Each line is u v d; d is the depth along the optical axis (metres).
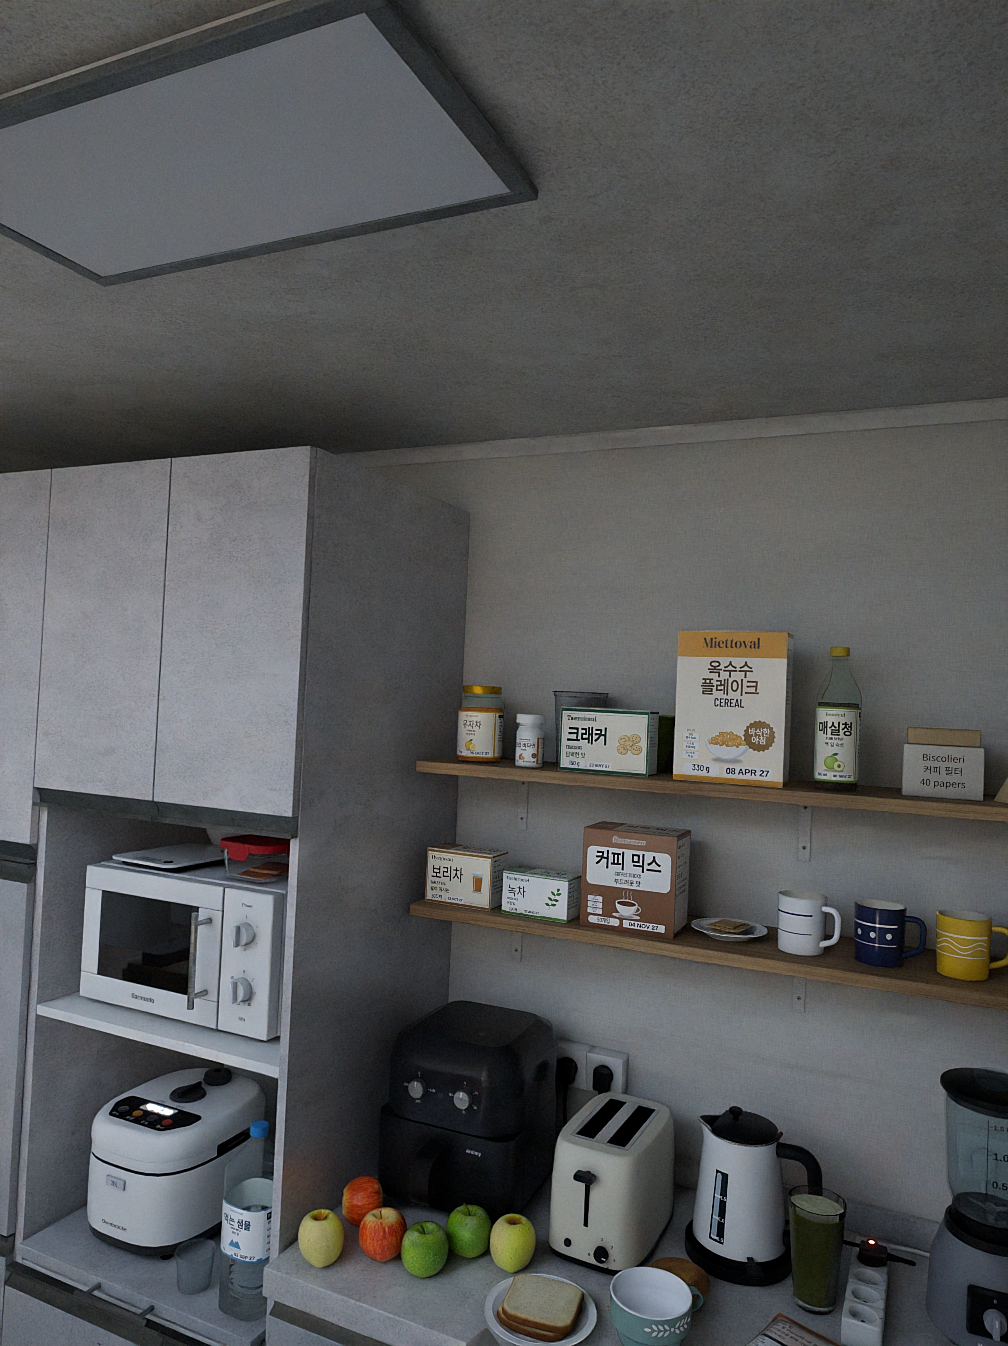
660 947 1.606
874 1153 1.669
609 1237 1.502
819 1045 1.716
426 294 1.294
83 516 1.763
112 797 1.705
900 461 1.702
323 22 0.737
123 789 1.690
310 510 1.551
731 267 1.175
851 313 1.295
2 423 2.057
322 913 1.611
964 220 1.039
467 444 2.049
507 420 1.869
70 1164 1.871
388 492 1.764
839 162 0.939
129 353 1.580
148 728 1.671
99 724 1.722
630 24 0.760
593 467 1.954
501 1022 1.775
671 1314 1.373
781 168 0.954
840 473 1.745
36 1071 1.793
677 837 1.641
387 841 1.796
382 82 0.810
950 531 1.662
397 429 1.968
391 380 1.659
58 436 2.148
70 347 1.564
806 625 1.759
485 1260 1.534
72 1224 1.822
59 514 1.791
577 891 1.759
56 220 1.081
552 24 0.764
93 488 1.755
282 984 1.651
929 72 0.802
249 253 1.138
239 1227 1.570
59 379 1.735
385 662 1.771
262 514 1.582
